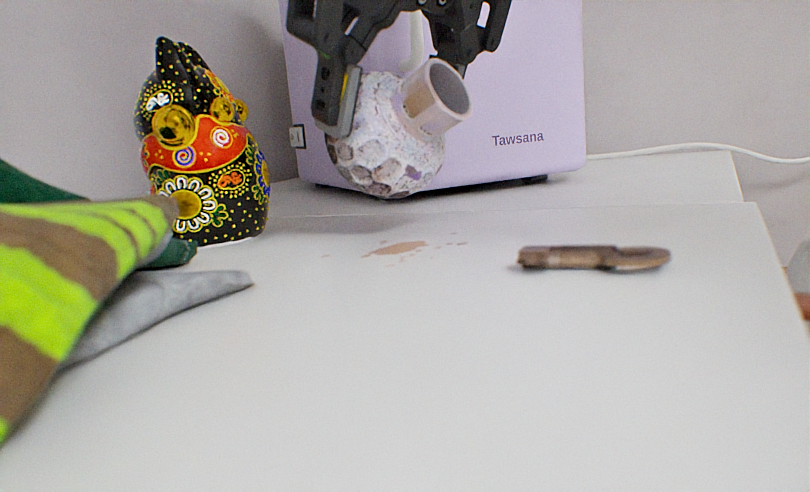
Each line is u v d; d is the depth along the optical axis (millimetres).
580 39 606
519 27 581
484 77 574
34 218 223
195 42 780
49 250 210
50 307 197
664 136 820
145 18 713
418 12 514
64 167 622
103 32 665
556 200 518
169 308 276
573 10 598
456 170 574
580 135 616
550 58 595
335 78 369
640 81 818
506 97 584
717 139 802
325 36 347
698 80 798
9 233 211
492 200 548
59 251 212
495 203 530
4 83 575
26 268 201
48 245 212
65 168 623
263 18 898
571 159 616
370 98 392
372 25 364
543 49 592
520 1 578
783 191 791
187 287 283
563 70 602
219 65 816
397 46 543
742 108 789
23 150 588
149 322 266
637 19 807
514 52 582
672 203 460
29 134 593
